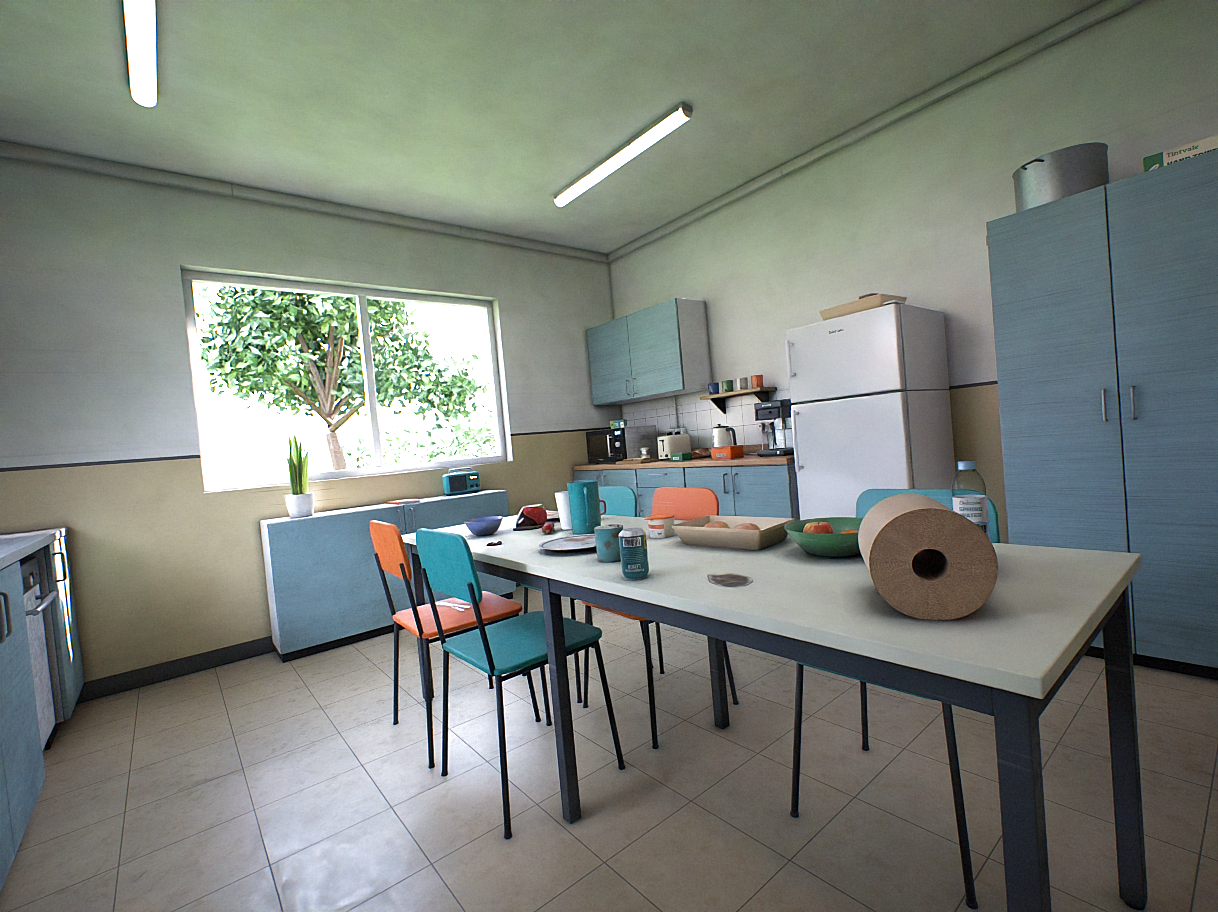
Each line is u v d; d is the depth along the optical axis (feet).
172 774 6.641
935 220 9.818
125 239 9.697
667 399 15.332
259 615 10.751
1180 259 6.468
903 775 5.415
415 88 8.369
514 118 9.354
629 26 7.504
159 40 7.008
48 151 9.010
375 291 12.654
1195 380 6.459
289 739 7.257
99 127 8.593
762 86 9.084
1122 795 3.762
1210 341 6.340
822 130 10.617
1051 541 7.653
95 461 9.347
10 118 8.196
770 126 10.314
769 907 4.058
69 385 9.178
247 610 10.630
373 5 6.777
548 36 7.554
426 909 4.317
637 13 7.287
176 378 10.078
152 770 6.774
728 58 8.327
